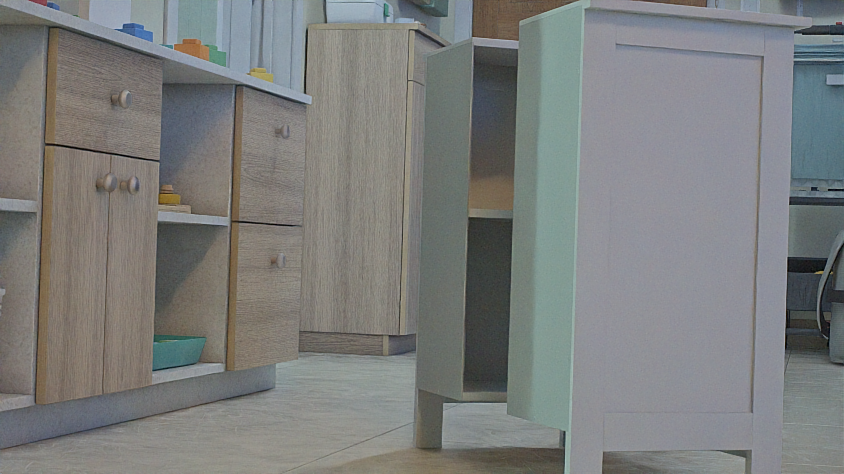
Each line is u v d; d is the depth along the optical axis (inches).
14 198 86.28
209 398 114.39
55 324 86.85
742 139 74.09
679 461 89.48
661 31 72.42
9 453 83.62
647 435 72.18
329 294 174.15
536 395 74.81
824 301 195.17
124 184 94.30
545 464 86.27
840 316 181.82
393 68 172.80
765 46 74.26
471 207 92.90
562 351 72.11
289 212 124.84
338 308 173.86
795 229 223.64
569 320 71.49
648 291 72.44
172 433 94.90
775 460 74.43
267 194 119.72
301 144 127.25
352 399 120.54
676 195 72.92
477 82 92.80
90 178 90.50
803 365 179.89
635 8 71.32
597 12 71.34
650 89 72.48
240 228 114.32
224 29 170.95
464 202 85.17
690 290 73.17
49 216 86.13
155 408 105.01
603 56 71.44
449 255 87.17
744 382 74.12
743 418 73.86
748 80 74.20
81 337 89.98
